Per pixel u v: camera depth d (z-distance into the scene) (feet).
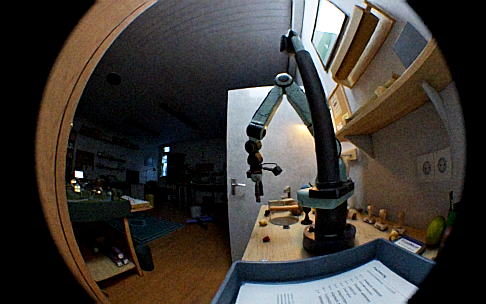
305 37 3.218
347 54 1.194
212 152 17.321
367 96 1.426
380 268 0.330
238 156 4.139
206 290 2.392
